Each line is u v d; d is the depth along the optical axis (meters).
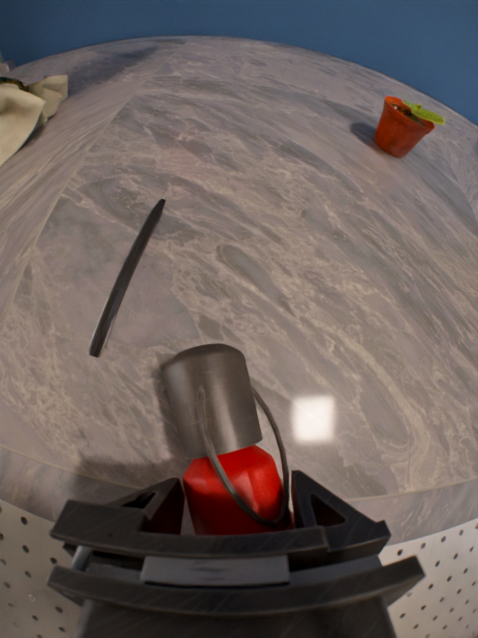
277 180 0.216
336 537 0.076
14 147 0.207
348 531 0.077
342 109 0.283
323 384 0.167
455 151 0.307
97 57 0.320
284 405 0.161
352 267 0.195
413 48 0.305
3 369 0.148
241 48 0.348
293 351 0.171
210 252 0.187
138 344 0.163
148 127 0.230
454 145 0.317
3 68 0.315
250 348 0.169
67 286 0.170
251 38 0.385
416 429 0.163
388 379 0.172
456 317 0.195
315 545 0.056
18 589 0.098
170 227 0.191
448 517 0.143
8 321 0.158
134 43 0.350
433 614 0.112
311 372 0.168
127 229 0.187
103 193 0.197
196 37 0.372
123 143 0.219
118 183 0.201
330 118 0.268
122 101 0.249
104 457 0.141
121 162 0.210
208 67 0.297
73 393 0.150
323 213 0.209
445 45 0.256
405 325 0.186
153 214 0.183
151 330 0.167
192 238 0.189
